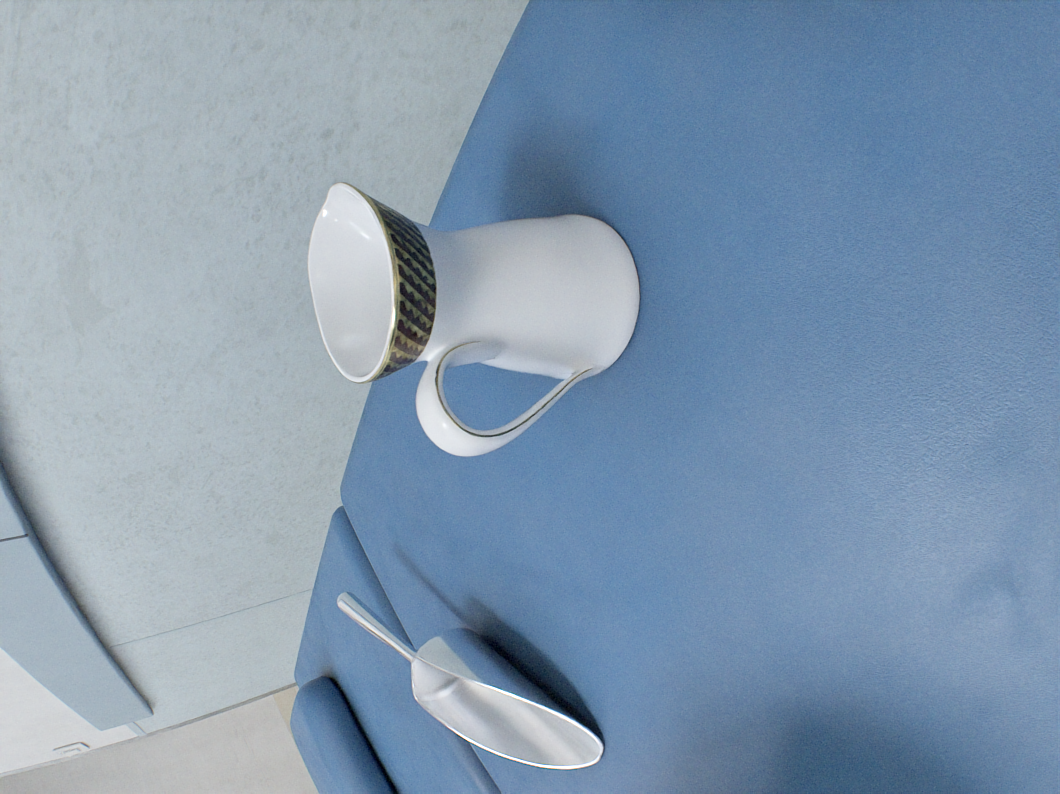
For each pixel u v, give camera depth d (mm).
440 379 152
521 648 290
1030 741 101
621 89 188
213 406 451
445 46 321
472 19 314
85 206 248
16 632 432
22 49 153
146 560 547
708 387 183
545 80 217
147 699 856
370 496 415
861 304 139
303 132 314
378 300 183
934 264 121
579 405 231
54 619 469
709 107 163
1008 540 112
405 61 315
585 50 197
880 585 143
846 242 139
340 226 166
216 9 214
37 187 215
